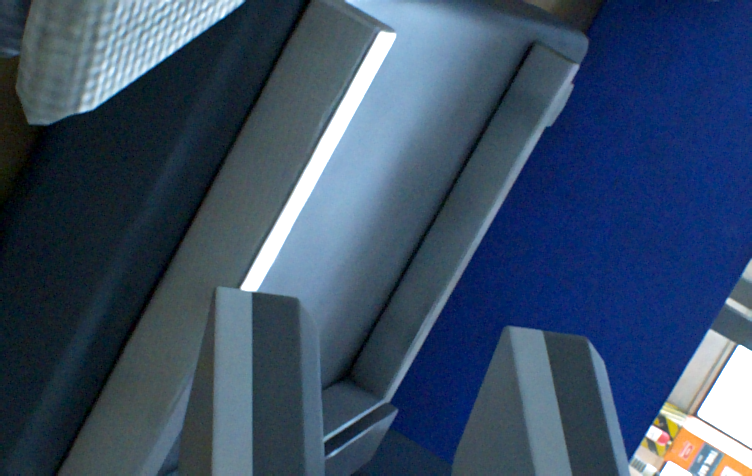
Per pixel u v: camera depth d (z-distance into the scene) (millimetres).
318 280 390
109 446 285
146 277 276
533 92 472
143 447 283
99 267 273
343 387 475
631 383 730
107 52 161
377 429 466
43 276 276
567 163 730
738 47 712
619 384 731
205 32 267
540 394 153
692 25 715
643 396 730
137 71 169
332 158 342
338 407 456
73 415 281
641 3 719
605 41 723
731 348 19225
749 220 715
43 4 155
